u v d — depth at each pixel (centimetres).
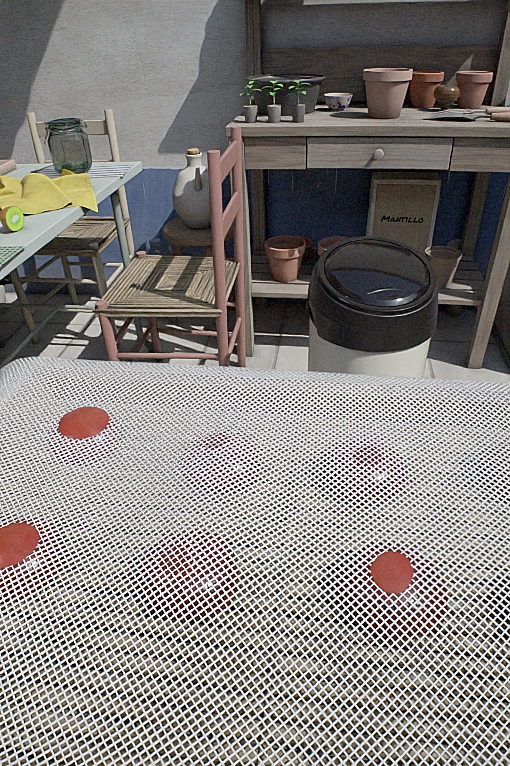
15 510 36.9
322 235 219.7
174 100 196.4
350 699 26.7
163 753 26.8
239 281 174.6
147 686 29.2
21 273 253.9
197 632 31.8
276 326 221.9
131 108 200.4
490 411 43.5
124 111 201.4
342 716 26.1
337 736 26.7
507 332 198.1
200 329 222.2
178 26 181.1
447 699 26.3
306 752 26.6
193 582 31.7
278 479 42.5
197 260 173.1
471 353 186.9
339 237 191.6
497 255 164.2
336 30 174.8
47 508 41.0
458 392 45.4
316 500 40.3
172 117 200.2
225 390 47.6
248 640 31.4
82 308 195.0
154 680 27.8
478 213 197.9
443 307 230.8
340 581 32.6
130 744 27.0
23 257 106.5
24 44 191.5
